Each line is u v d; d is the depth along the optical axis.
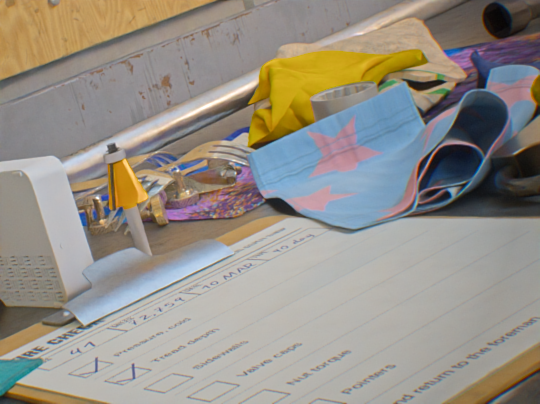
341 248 0.687
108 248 0.872
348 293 0.610
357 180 0.810
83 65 1.248
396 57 1.011
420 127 0.882
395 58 1.010
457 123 0.818
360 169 0.843
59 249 0.750
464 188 0.708
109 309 0.696
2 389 0.624
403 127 0.881
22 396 0.615
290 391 0.513
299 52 1.214
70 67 1.239
